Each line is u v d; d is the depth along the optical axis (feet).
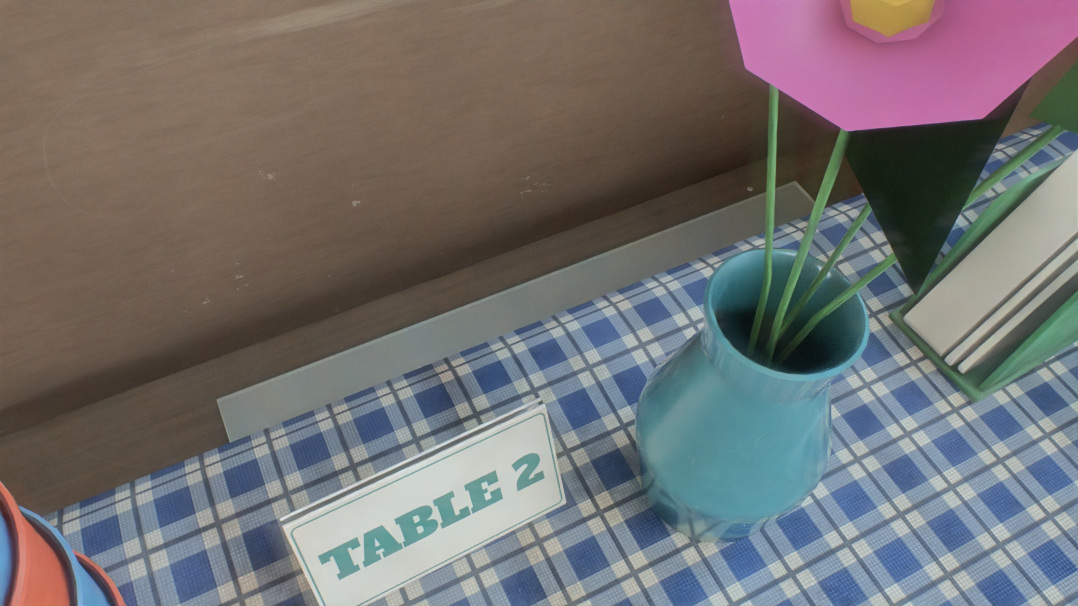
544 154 2.727
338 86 2.158
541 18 2.297
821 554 1.178
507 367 1.327
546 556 1.165
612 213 3.158
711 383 0.952
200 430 2.426
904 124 0.389
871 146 0.496
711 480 1.009
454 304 2.717
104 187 2.065
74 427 2.421
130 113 1.949
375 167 2.429
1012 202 1.268
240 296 2.573
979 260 1.309
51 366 2.431
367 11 2.033
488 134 2.540
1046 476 1.259
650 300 1.415
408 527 1.093
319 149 2.284
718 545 1.182
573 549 1.172
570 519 1.197
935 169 0.471
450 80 2.314
